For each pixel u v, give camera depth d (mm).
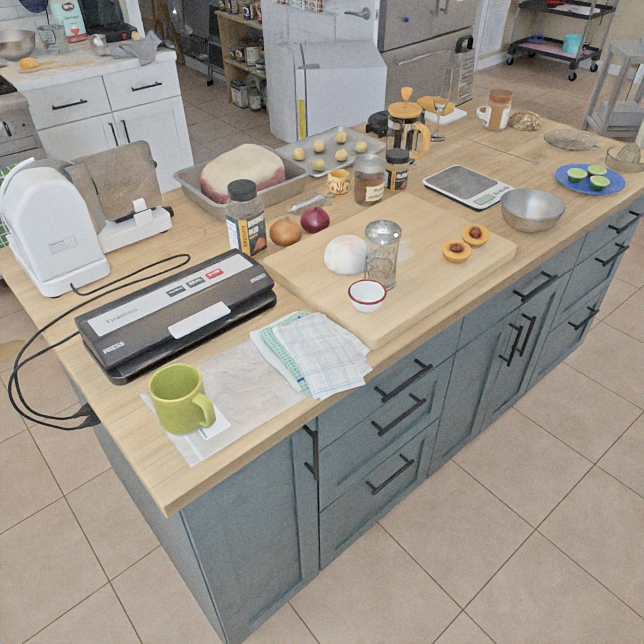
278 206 1471
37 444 1980
